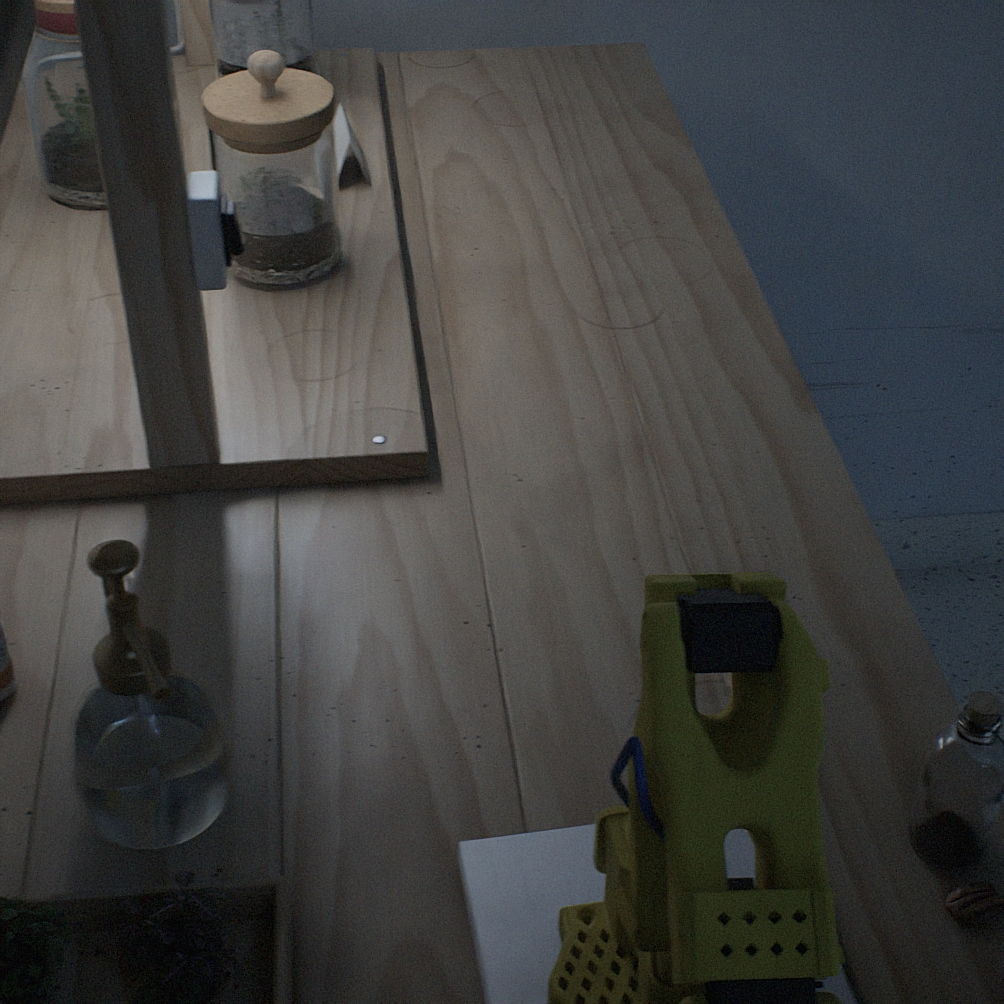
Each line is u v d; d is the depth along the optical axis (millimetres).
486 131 1444
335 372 1095
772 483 1036
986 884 772
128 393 1073
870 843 803
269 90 1119
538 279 1239
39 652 907
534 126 1453
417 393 1076
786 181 1955
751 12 1815
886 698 884
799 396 1115
